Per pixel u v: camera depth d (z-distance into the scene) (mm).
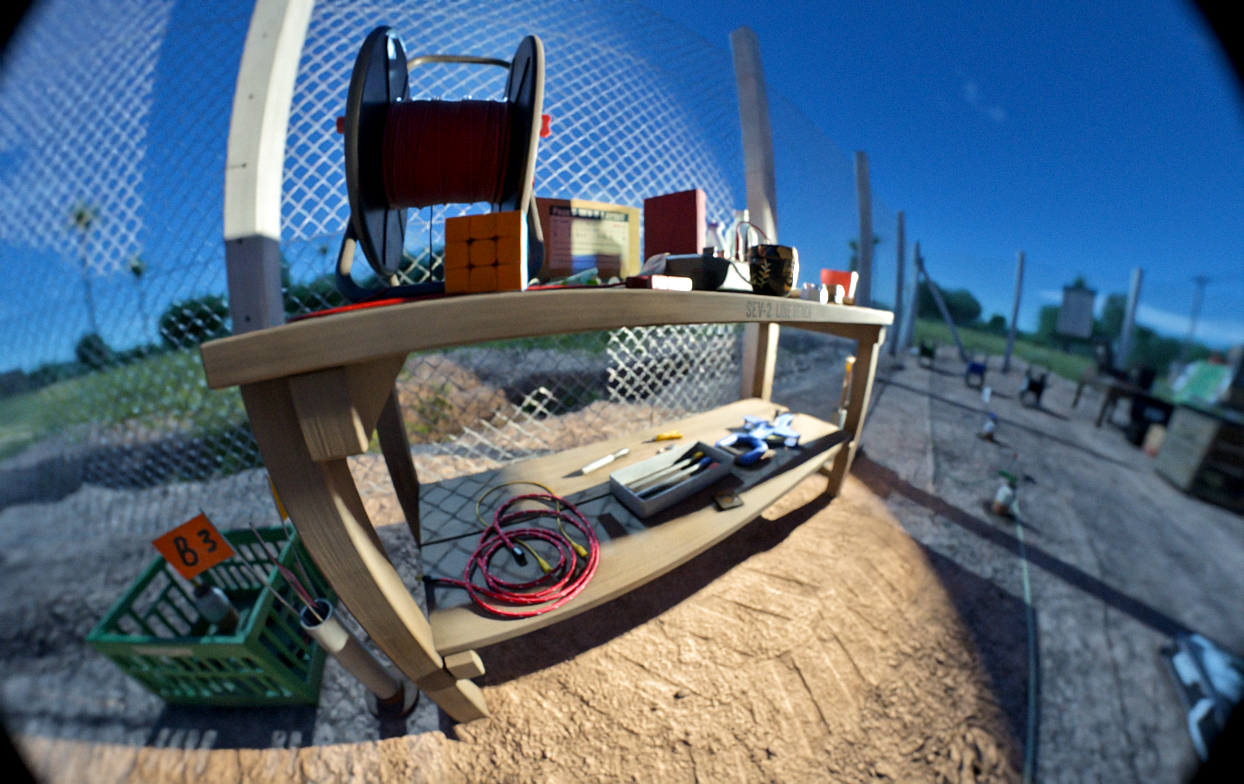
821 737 243
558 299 192
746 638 470
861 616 444
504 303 176
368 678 262
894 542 619
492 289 198
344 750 183
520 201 274
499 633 293
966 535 539
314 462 155
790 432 757
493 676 394
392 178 255
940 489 777
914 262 4072
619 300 215
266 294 450
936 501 724
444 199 319
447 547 423
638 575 397
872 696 275
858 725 238
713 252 433
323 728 199
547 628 516
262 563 369
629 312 221
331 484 166
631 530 491
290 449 143
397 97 238
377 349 143
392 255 342
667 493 530
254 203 359
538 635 497
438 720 288
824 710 285
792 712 300
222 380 90
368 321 136
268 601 247
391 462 509
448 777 203
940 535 581
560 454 737
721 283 432
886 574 528
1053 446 795
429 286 237
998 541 463
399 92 241
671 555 432
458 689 268
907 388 2031
